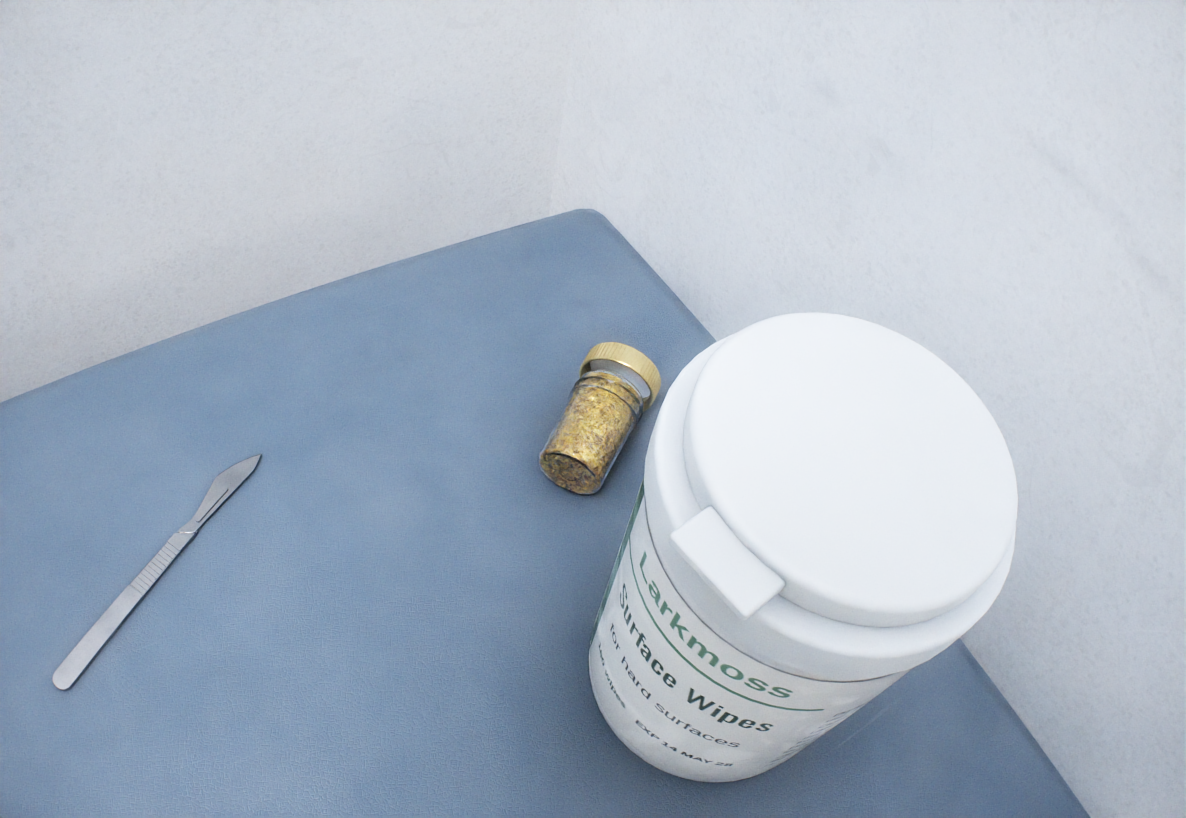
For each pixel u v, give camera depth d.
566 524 0.390
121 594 0.332
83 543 0.346
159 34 0.408
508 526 0.385
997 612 0.406
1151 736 0.320
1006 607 0.399
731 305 0.534
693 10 0.457
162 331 0.571
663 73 0.506
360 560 0.364
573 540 0.385
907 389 0.235
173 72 0.432
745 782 0.319
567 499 0.398
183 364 0.420
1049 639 0.375
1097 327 0.304
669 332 0.476
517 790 0.308
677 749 0.290
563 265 0.501
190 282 0.555
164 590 0.339
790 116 0.425
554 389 0.440
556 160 0.665
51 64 0.379
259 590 0.348
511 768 0.314
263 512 0.372
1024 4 0.276
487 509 0.389
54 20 0.361
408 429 0.412
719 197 0.505
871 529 0.202
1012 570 0.388
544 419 0.426
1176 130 0.239
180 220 0.513
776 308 0.496
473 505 0.390
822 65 0.391
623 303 0.486
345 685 0.327
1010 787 0.322
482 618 0.355
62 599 0.327
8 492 0.355
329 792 0.297
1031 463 0.359
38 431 0.380
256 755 0.301
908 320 0.405
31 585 0.327
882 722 0.341
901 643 0.196
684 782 0.317
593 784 0.313
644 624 0.256
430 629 0.348
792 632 0.197
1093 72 0.262
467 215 0.660
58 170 0.430
